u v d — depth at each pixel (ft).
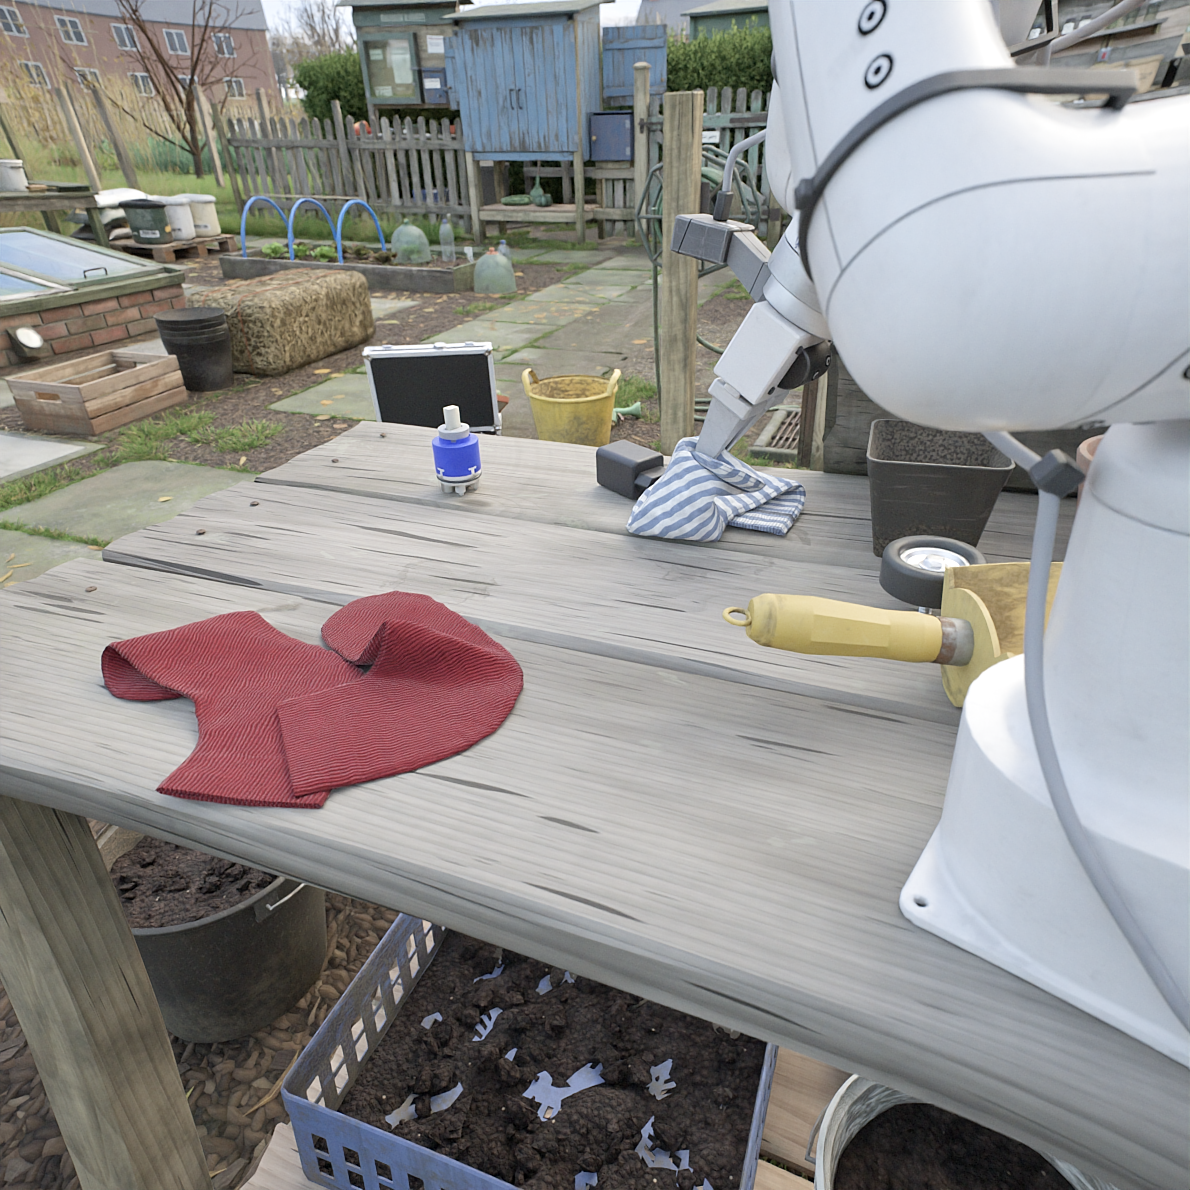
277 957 3.881
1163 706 0.941
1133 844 0.951
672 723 1.544
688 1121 2.803
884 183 0.736
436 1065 2.981
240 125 29.280
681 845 1.290
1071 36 1.565
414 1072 2.984
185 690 1.618
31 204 22.112
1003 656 1.388
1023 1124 1.025
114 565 2.177
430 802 1.390
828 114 0.796
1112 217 0.686
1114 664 0.962
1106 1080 1.000
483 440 2.911
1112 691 0.973
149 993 2.307
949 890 1.186
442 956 3.354
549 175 30.867
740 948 1.138
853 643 1.490
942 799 1.362
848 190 0.771
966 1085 1.036
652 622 1.846
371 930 4.465
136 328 16.403
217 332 12.898
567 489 2.526
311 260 22.052
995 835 1.082
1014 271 0.693
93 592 2.043
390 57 30.939
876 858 1.264
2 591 2.065
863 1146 2.324
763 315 1.854
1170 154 0.697
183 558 2.199
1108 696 0.979
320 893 4.109
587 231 28.605
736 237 1.927
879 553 2.075
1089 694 0.998
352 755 1.467
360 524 2.343
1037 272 0.691
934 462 2.166
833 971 1.109
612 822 1.336
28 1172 3.660
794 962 1.120
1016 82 0.706
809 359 1.906
